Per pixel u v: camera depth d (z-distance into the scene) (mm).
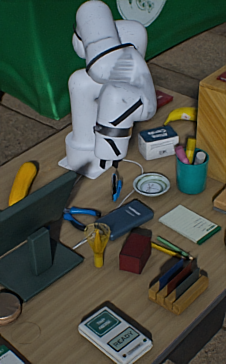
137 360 1329
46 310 1443
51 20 3321
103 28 1431
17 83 3583
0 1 3313
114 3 3627
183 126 2038
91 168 1837
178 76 3925
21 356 1341
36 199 1412
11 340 1379
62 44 3439
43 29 3312
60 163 1885
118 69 1407
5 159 3268
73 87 1727
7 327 1407
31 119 3572
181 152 1709
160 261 1558
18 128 3500
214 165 1789
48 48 3385
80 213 1704
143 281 1507
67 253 1571
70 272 1536
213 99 1685
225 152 1741
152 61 4092
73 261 1548
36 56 3388
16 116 3601
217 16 4377
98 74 1404
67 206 1734
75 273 1533
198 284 1452
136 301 1458
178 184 1763
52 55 3418
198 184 1739
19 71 3523
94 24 1436
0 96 3784
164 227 1656
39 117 3586
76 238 1631
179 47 4242
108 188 1793
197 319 1415
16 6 3250
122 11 3698
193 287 1446
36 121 3553
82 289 1491
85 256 1578
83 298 1469
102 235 1528
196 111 2040
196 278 1461
